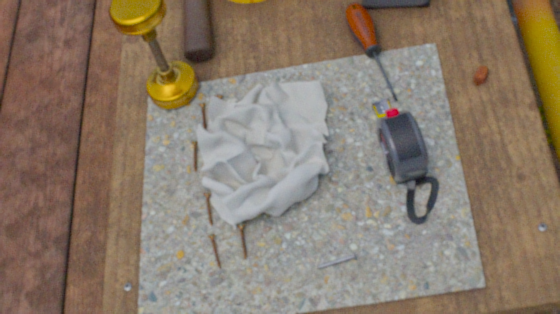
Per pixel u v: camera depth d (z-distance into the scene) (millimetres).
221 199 859
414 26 954
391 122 801
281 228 834
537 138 839
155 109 953
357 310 773
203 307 801
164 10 854
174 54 1000
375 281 783
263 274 809
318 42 967
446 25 946
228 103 923
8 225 1920
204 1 1012
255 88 916
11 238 1897
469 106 877
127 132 945
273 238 829
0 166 2026
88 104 2085
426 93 894
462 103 881
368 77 921
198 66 981
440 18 953
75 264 1825
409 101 892
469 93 887
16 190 1974
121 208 888
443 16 954
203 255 833
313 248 815
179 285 819
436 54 921
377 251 800
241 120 873
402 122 797
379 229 813
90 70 2151
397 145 788
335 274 795
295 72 944
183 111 943
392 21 964
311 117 901
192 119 934
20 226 1912
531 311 753
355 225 820
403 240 801
